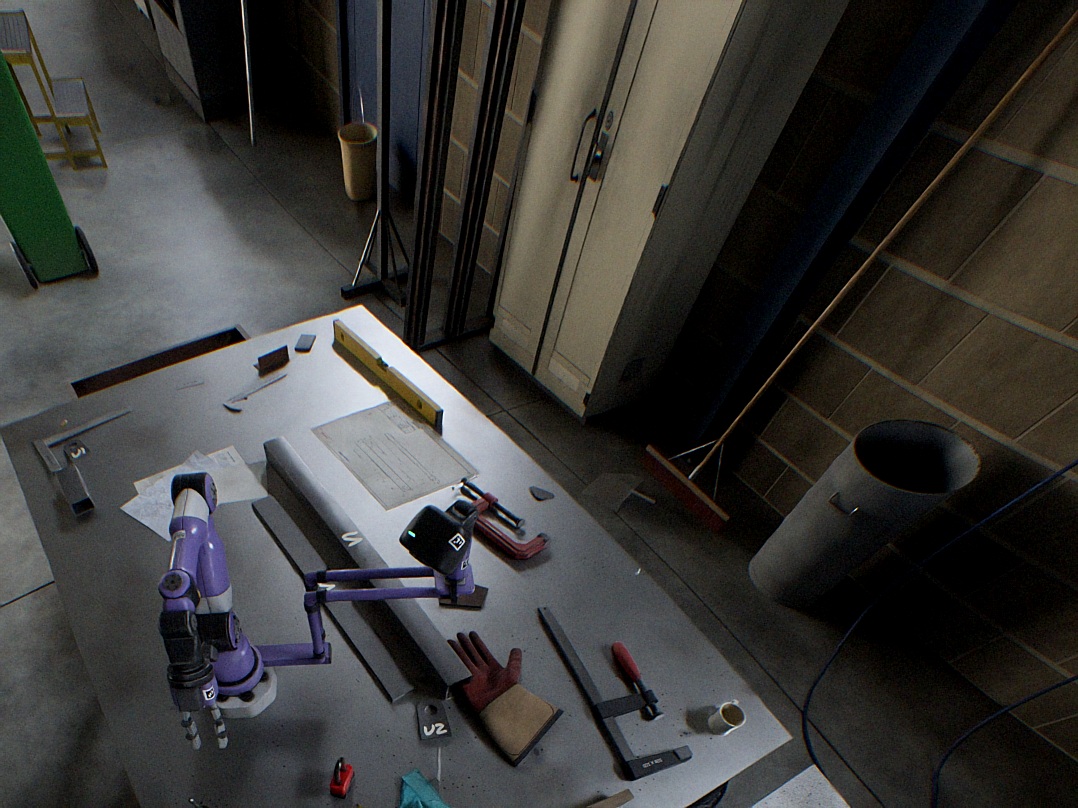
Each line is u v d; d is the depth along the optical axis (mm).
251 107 3742
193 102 4035
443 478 1324
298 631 1160
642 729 1068
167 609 712
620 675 1113
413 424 1406
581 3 1852
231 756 1061
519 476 1327
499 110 2115
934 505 1710
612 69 1825
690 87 1677
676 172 1784
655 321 2264
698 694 1096
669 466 2421
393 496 1302
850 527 1829
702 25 1617
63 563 1254
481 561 1223
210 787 1040
